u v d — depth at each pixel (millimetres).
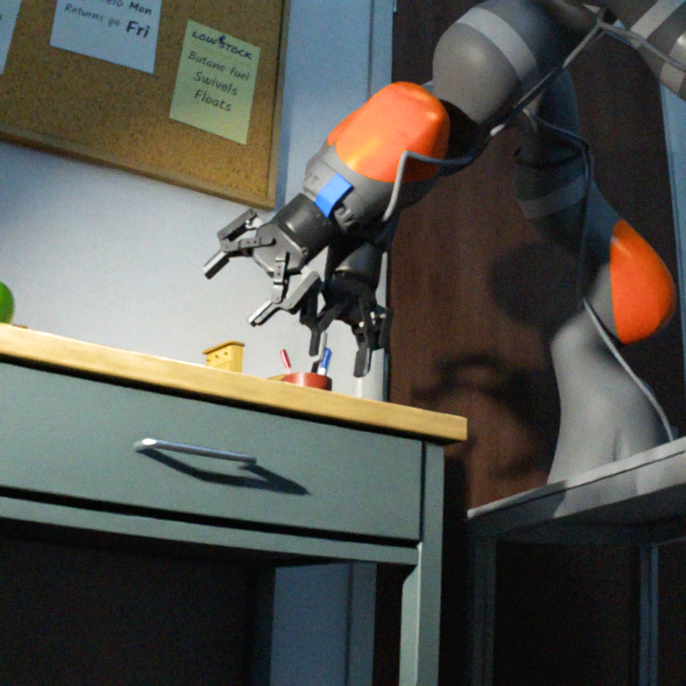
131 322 1555
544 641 1860
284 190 1776
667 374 2247
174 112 1668
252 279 1696
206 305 1636
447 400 1867
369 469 1150
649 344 2235
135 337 1553
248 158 1730
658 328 1662
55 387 970
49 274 1498
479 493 1857
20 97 1518
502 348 1975
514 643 1819
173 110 1668
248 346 1661
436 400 1853
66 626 1381
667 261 2349
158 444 977
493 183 2075
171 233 1631
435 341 1885
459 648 1748
